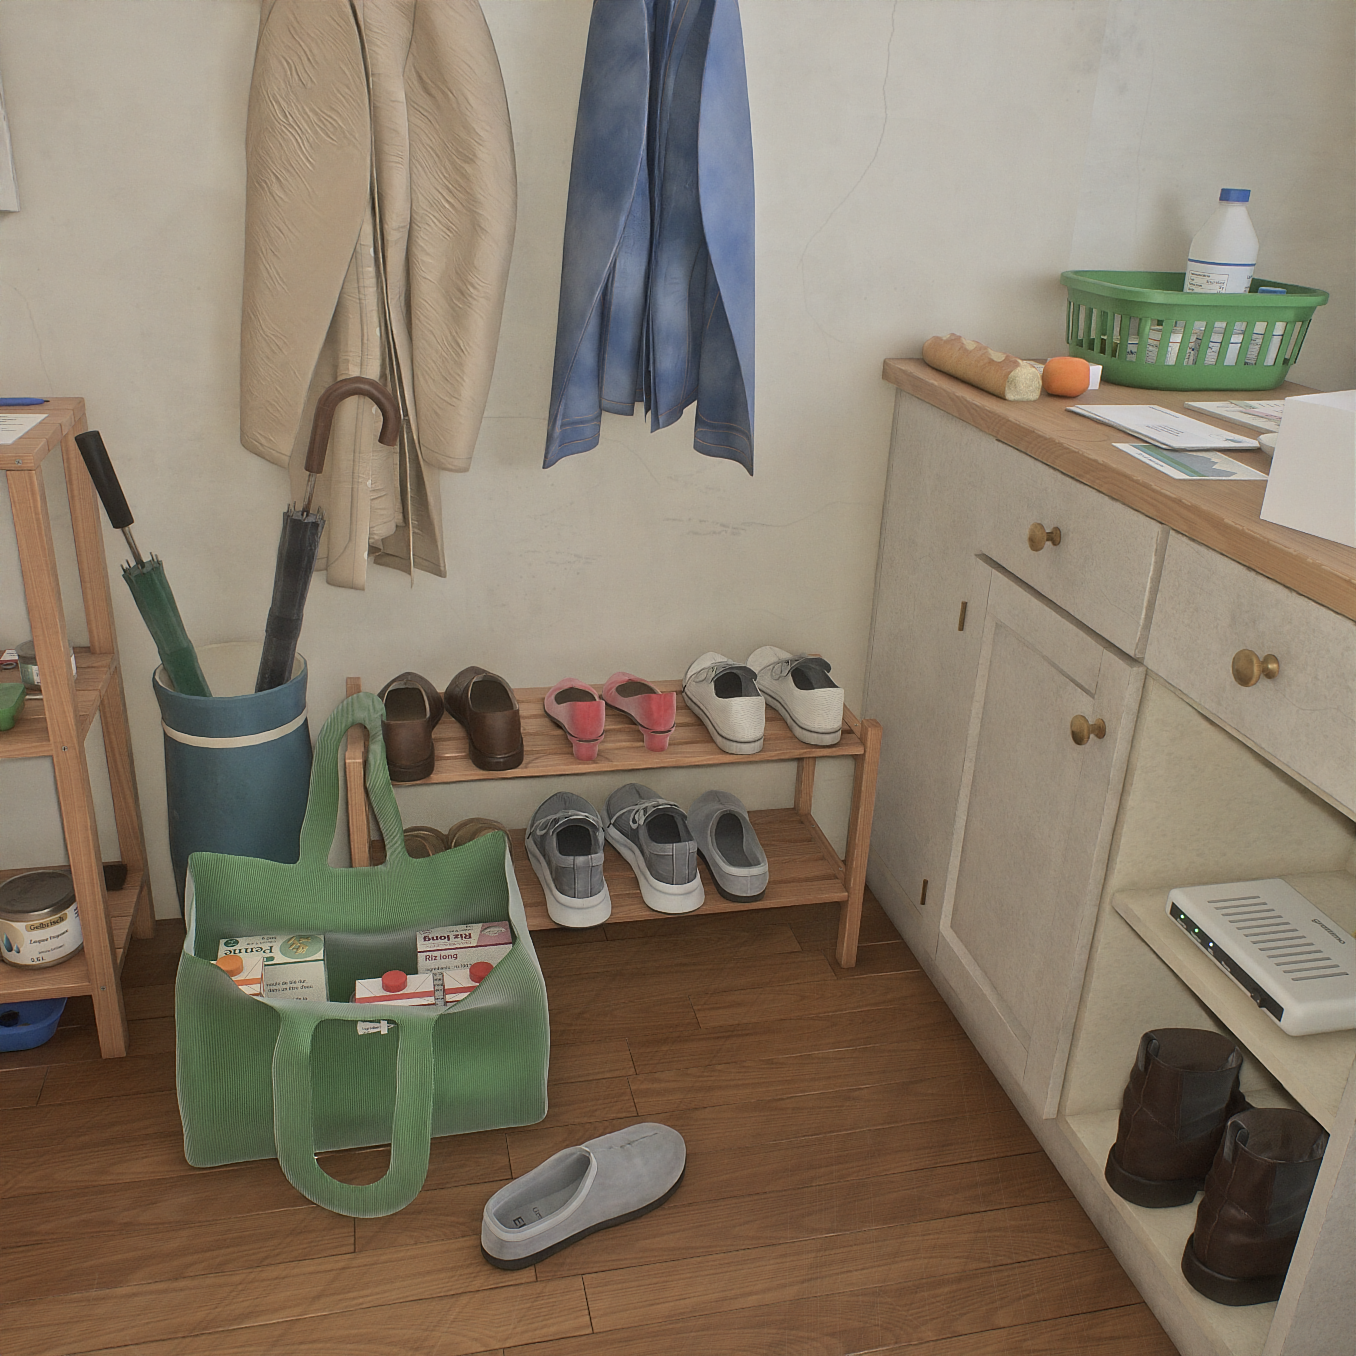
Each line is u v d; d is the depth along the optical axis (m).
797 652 2.045
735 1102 1.662
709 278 1.702
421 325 1.629
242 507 1.762
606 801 2.027
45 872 1.709
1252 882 1.362
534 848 1.911
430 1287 1.380
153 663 1.819
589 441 1.784
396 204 1.540
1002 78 1.765
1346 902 1.409
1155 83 1.816
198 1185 1.497
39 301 1.608
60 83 1.522
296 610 1.666
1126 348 1.713
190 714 1.653
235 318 1.666
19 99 1.519
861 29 1.699
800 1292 1.395
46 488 1.696
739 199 1.607
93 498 1.669
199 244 1.623
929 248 1.836
